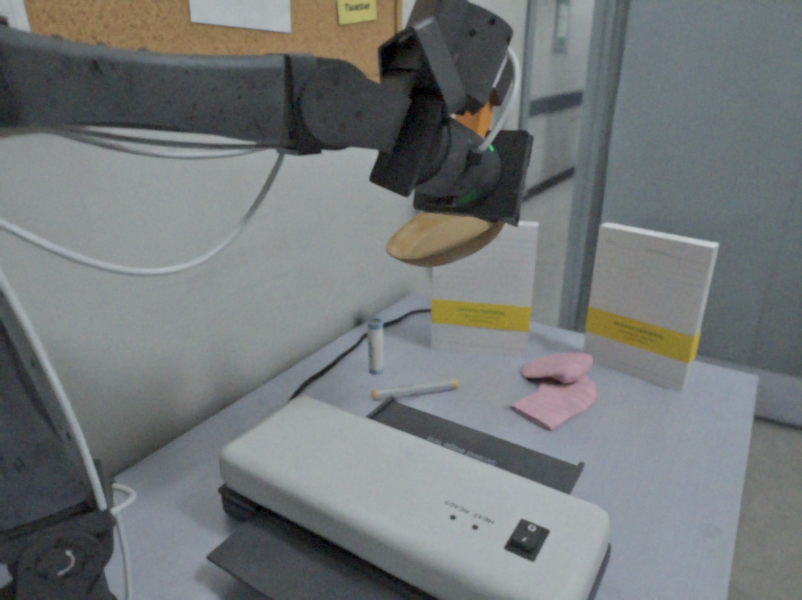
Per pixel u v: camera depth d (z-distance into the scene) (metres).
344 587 0.478
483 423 0.737
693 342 0.768
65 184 0.543
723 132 1.994
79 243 0.566
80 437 0.368
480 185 0.473
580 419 0.744
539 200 5.589
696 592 0.507
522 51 1.356
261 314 0.803
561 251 4.177
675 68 2.001
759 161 1.970
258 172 0.743
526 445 0.696
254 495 0.544
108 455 0.644
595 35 2.140
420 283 1.174
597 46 2.148
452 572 0.434
